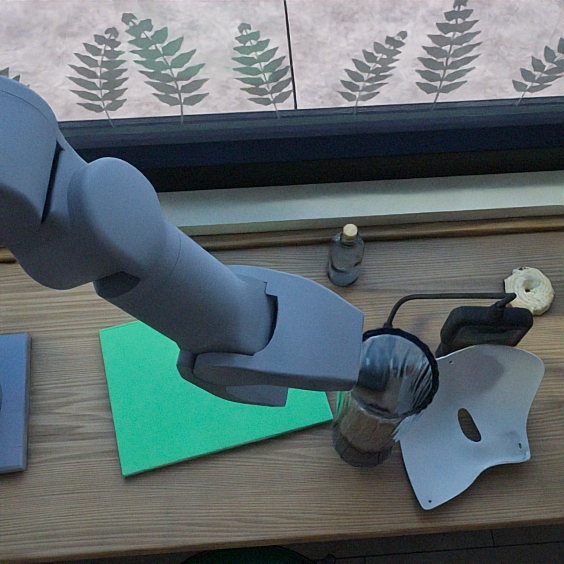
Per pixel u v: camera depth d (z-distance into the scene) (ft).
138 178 1.330
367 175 2.749
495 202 2.744
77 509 2.289
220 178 2.697
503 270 2.715
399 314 2.624
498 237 2.785
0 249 2.709
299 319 1.630
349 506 2.298
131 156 2.636
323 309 1.662
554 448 2.391
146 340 2.533
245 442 2.377
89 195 1.210
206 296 1.468
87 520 2.273
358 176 2.751
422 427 2.382
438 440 2.386
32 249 1.281
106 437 2.400
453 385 2.363
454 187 2.777
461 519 2.280
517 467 2.360
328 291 1.687
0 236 1.163
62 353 2.544
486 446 2.326
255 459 2.368
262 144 2.666
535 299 2.607
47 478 2.335
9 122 1.103
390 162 2.683
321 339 1.629
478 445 2.322
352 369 1.648
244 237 2.740
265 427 2.385
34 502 2.298
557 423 2.432
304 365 1.587
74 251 1.250
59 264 1.282
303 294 1.660
